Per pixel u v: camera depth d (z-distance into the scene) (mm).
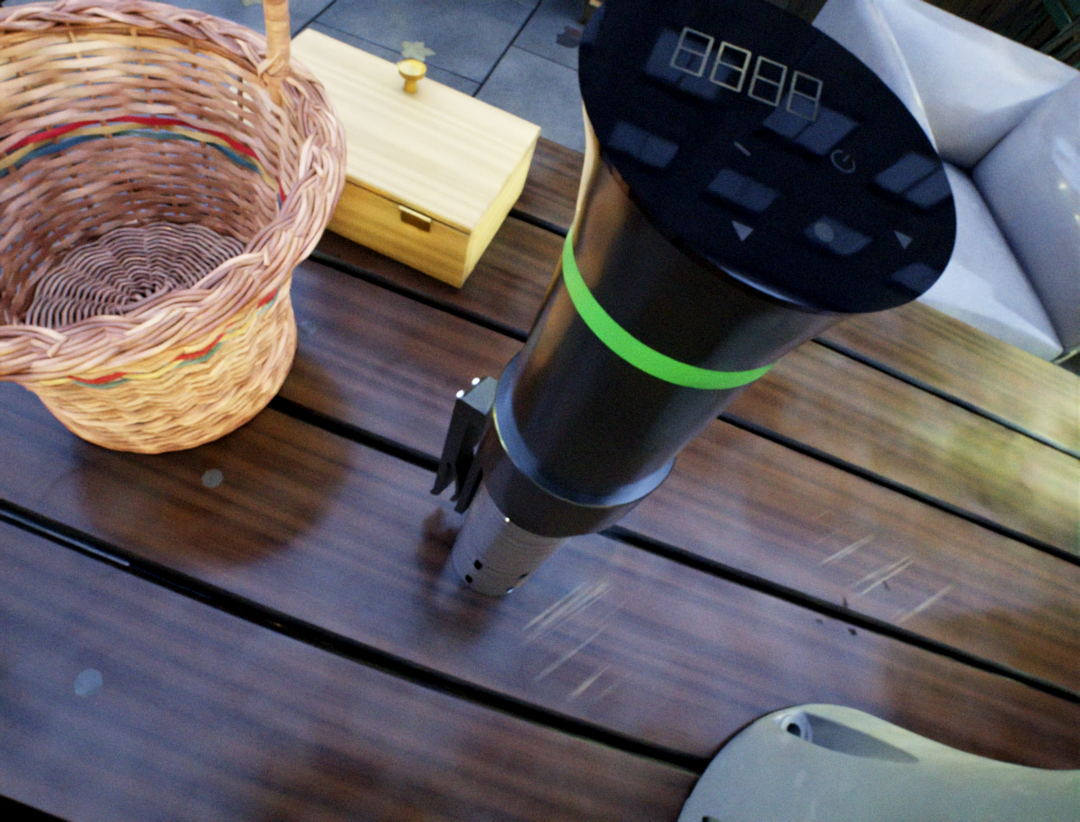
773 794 309
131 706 304
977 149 1391
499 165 475
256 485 378
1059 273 1219
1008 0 2183
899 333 610
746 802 316
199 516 360
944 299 1201
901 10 1250
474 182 458
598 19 119
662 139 111
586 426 170
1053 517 539
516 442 208
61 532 345
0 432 352
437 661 354
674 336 127
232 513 366
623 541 425
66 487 347
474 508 306
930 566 476
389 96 486
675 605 408
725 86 120
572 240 144
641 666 382
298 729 319
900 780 272
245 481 377
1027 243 1276
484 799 324
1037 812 208
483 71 1923
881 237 115
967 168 1459
